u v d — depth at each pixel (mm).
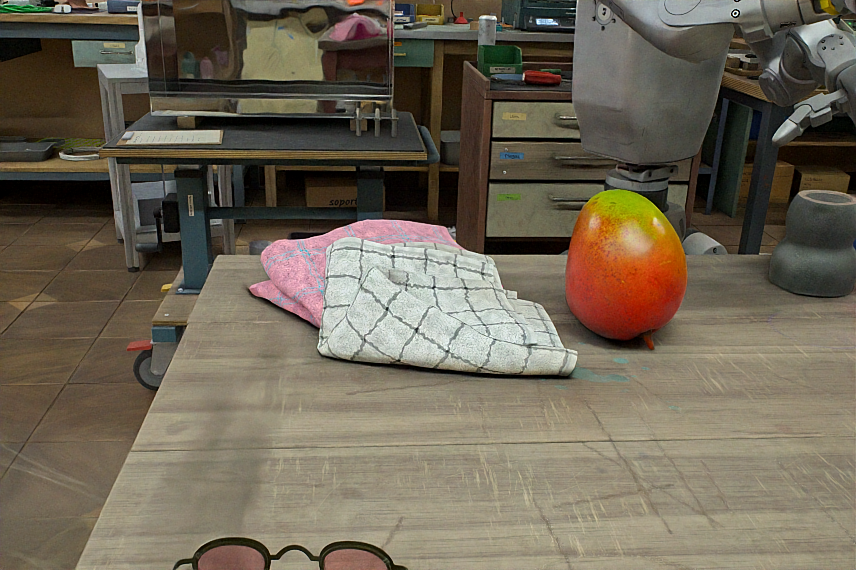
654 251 690
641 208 707
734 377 690
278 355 704
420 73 4026
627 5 864
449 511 510
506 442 587
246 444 572
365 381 665
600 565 468
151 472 540
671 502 525
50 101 3930
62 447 1915
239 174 3486
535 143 2016
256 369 679
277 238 3391
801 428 615
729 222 3796
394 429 598
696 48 824
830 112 985
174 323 2083
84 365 2298
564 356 669
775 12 765
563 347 717
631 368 700
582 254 716
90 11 3379
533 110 1986
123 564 458
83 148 3703
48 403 2099
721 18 781
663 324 717
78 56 3263
